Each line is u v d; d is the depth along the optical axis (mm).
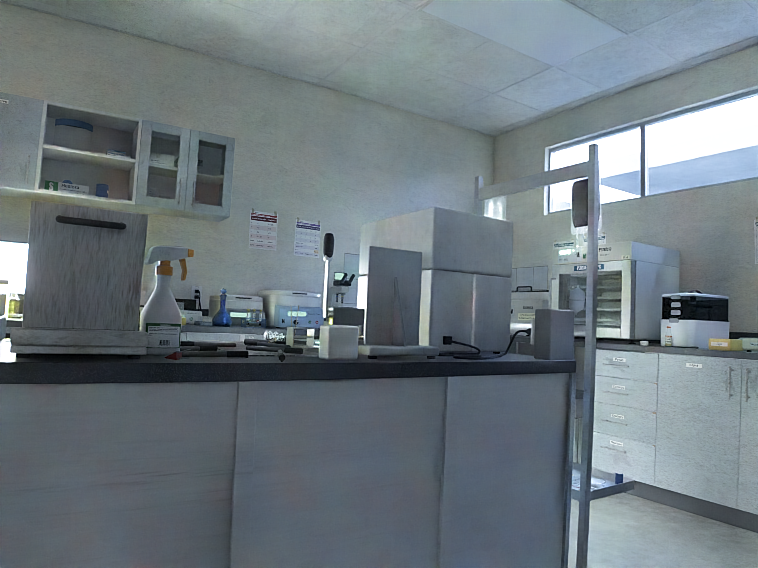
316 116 4226
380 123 4542
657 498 2987
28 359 853
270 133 4020
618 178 6035
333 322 1440
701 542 2415
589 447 1629
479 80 4024
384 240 1740
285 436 1052
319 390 1094
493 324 1634
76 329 926
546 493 1442
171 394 941
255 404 1012
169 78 3637
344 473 1119
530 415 1415
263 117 3994
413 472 1211
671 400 2902
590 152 1692
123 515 892
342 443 1118
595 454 3285
